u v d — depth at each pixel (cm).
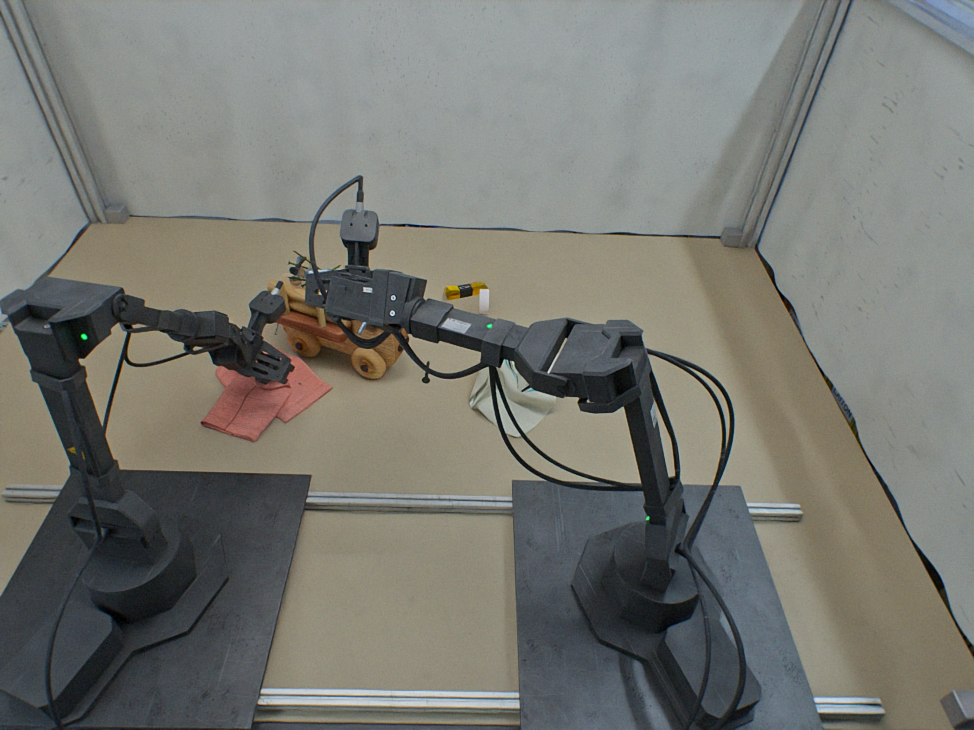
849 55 128.4
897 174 111.6
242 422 115.8
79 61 138.7
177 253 153.0
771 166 150.3
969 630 92.8
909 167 108.6
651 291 150.3
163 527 88.2
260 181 158.7
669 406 123.9
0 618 86.5
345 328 84.1
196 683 81.7
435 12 132.7
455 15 132.7
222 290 143.6
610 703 82.2
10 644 84.2
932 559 101.6
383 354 121.7
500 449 114.5
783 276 151.1
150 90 143.3
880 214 115.8
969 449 93.8
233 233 160.1
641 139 151.5
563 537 99.2
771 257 159.6
